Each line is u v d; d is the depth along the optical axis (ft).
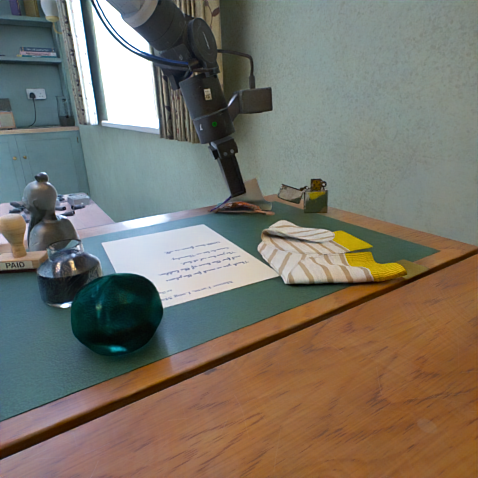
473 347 0.835
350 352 0.830
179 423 0.658
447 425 0.638
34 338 0.921
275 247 1.421
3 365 0.824
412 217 1.961
